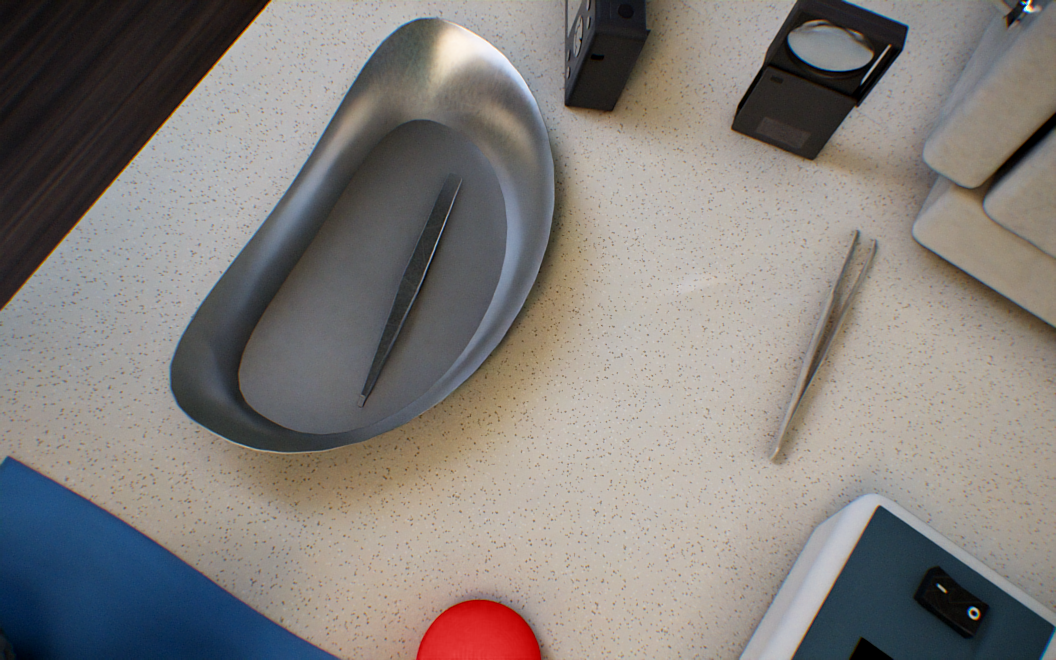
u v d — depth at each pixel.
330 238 0.577
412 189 0.593
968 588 0.508
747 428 0.585
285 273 0.564
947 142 0.556
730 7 0.665
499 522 0.550
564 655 0.535
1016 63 0.506
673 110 0.637
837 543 0.513
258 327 0.557
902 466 0.591
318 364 0.556
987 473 0.598
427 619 0.530
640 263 0.604
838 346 0.607
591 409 0.575
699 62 0.650
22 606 0.504
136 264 0.562
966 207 0.582
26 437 0.528
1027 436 0.608
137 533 0.521
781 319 0.607
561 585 0.545
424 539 0.542
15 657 0.497
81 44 1.607
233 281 0.528
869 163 0.646
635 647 0.541
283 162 0.591
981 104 0.530
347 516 0.539
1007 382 0.616
